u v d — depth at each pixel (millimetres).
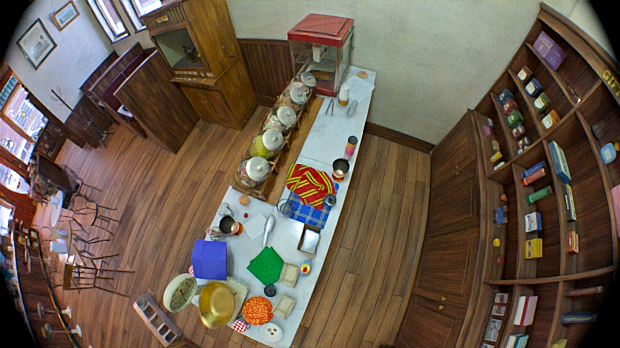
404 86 1493
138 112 1455
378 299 1437
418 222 1750
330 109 1269
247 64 1907
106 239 1578
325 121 1222
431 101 1488
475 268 753
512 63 722
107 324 1016
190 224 1799
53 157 2369
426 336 838
